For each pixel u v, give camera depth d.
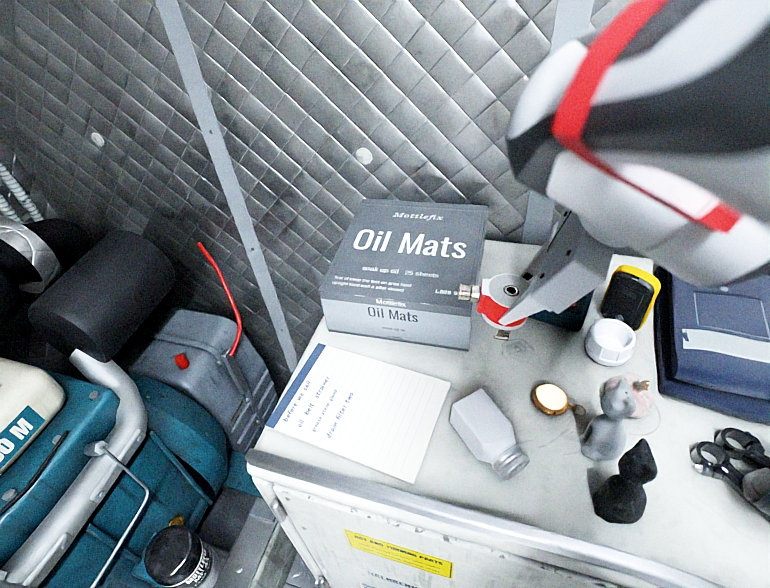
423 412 0.603
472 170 0.786
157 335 1.161
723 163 0.123
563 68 0.243
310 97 0.787
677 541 0.475
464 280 0.651
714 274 0.264
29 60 0.923
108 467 0.740
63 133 1.036
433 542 0.548
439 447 0.576
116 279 0.824
